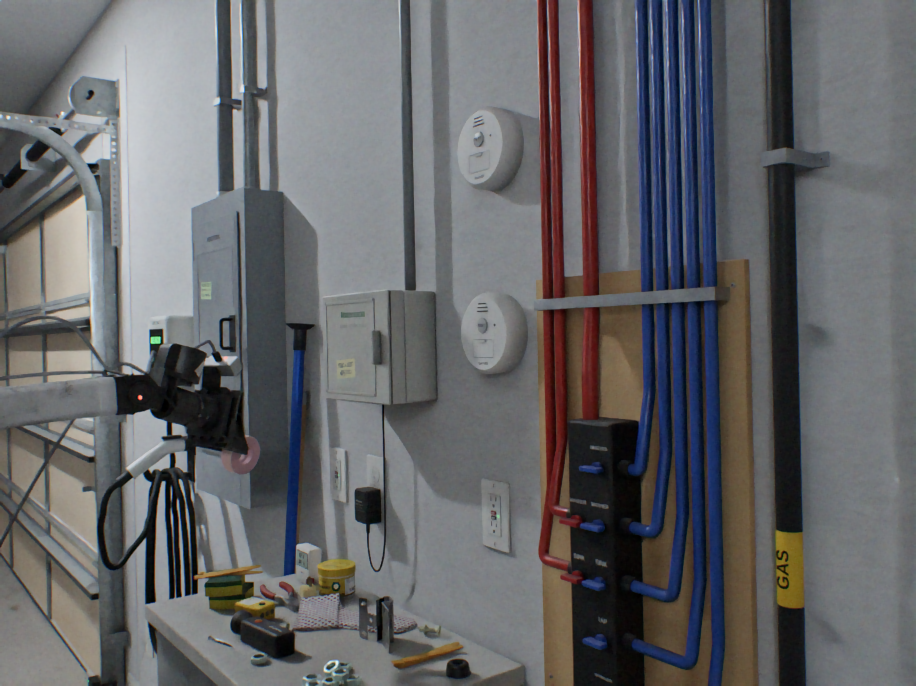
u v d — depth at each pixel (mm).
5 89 4331
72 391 1162
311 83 1854
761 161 877
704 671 1003
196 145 2472
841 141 867
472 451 1392
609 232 1133
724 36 980
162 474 2500
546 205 1188
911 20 808
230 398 1364
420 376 1447
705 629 1001
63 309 3803
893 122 823
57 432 3895
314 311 1859
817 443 893
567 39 1194
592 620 1072
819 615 894
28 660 3648
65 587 3860
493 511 1335
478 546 1382
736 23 967
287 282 1971
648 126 1040
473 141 1312
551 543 1220
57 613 4023
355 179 1699
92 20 3434
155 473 2449
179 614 1537
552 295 1191
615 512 1046
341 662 1270
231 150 2139
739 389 957
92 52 3499
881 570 840
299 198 1912
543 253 1190
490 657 1300
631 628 1061
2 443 5424
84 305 3460
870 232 844
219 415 1352
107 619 3119
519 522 1296
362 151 1674
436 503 1480
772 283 872
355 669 1264
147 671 2972
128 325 3093
